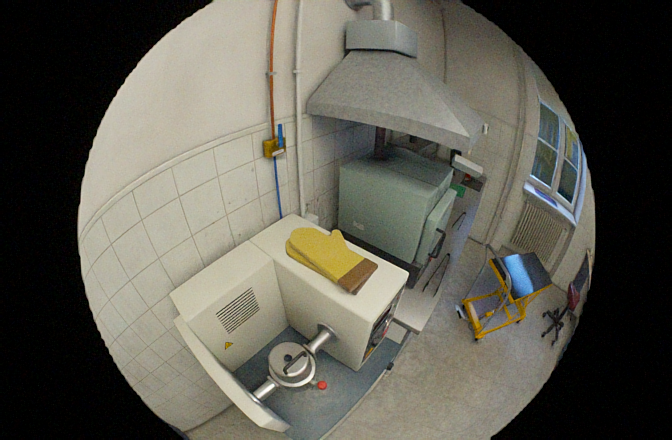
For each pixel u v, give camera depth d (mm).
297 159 962
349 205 1116
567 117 961
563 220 1833
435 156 2630
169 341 699
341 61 818
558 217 1896
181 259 682
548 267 2235
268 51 604
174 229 625
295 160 956
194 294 639
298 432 629
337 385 826
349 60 800
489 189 2387
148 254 558
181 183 592
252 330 838
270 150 785
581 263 1499
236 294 703
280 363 621
